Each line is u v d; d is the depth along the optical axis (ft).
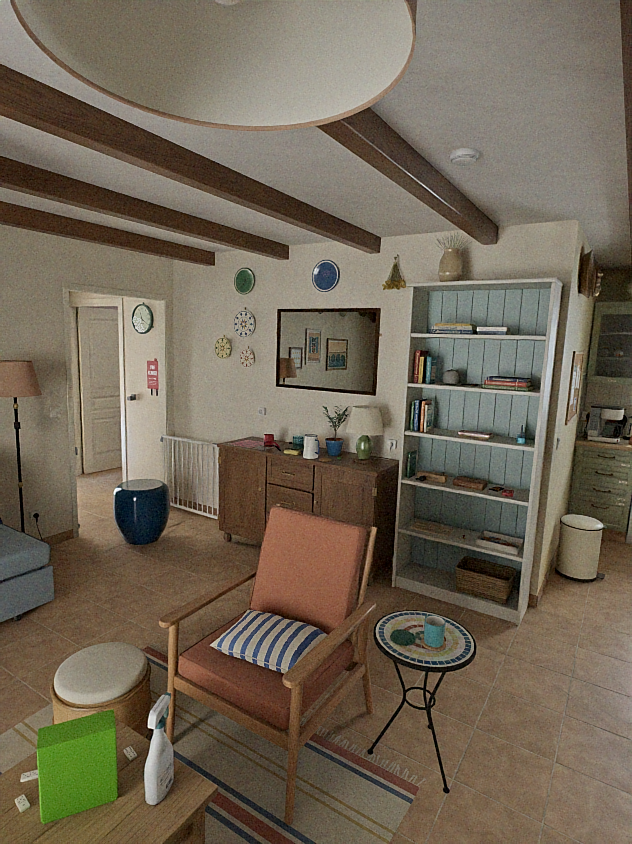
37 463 12.998
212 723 7.435
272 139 6.463
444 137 6.224
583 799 6.394
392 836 5.825
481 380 11.170
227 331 15.080
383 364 12.469
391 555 12.588
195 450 16.398
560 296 10.012
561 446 11.991
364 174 7.677
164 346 16.105
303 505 12.440
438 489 11.994
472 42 4.270
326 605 7.238
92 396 20.364
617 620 10.698
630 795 6.475
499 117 5.637
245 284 14.466
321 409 13.599
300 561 7.588
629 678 8.803
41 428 12.983
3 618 9.629
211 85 2.474
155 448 17.453
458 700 8.113
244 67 2.483
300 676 5.631
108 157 7.314
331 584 7.258
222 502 13.899
